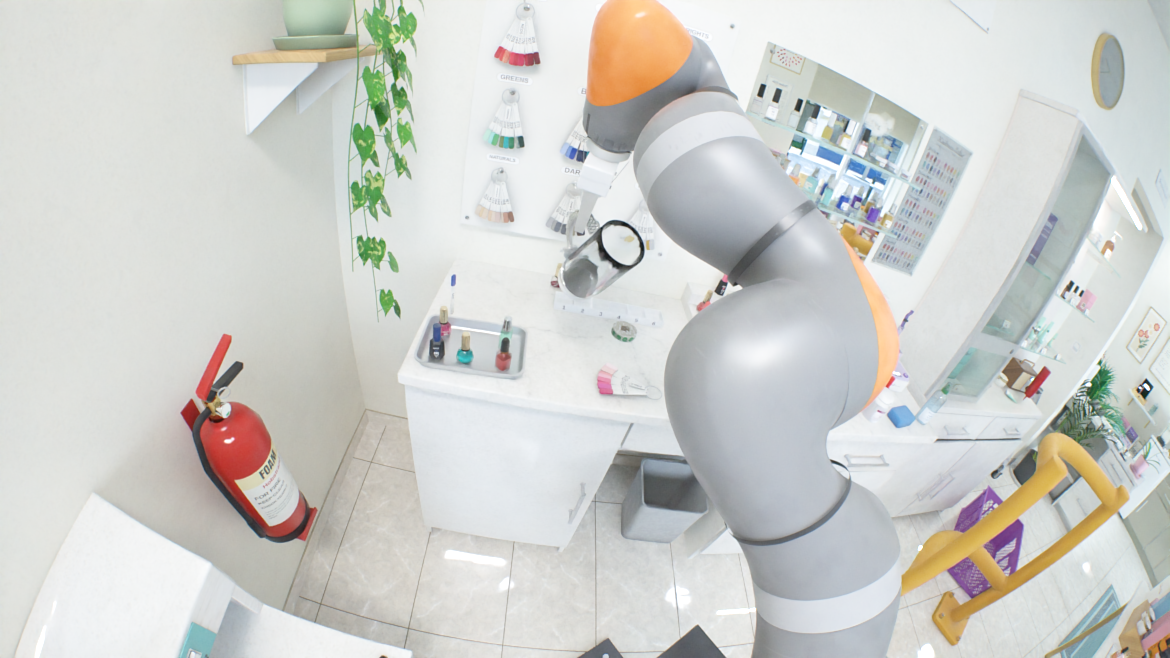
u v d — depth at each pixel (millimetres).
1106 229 875
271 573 846
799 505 233
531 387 825
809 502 233
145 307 448
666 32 392
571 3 763
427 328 874
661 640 1121
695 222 343
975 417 1118
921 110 823
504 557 1299
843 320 257
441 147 983
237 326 714
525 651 1037
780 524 238
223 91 517
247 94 579
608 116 488
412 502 1392
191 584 303
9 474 170
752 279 356
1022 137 727
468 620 1087
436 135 965
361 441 1545
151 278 454
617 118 485
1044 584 1114
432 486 1071
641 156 377
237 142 600
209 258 596
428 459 988
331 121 929
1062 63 588
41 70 165
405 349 1386
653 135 359
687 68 430
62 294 280
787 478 237
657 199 363
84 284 318
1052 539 1388
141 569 281
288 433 973
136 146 366
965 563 1353
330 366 1219
